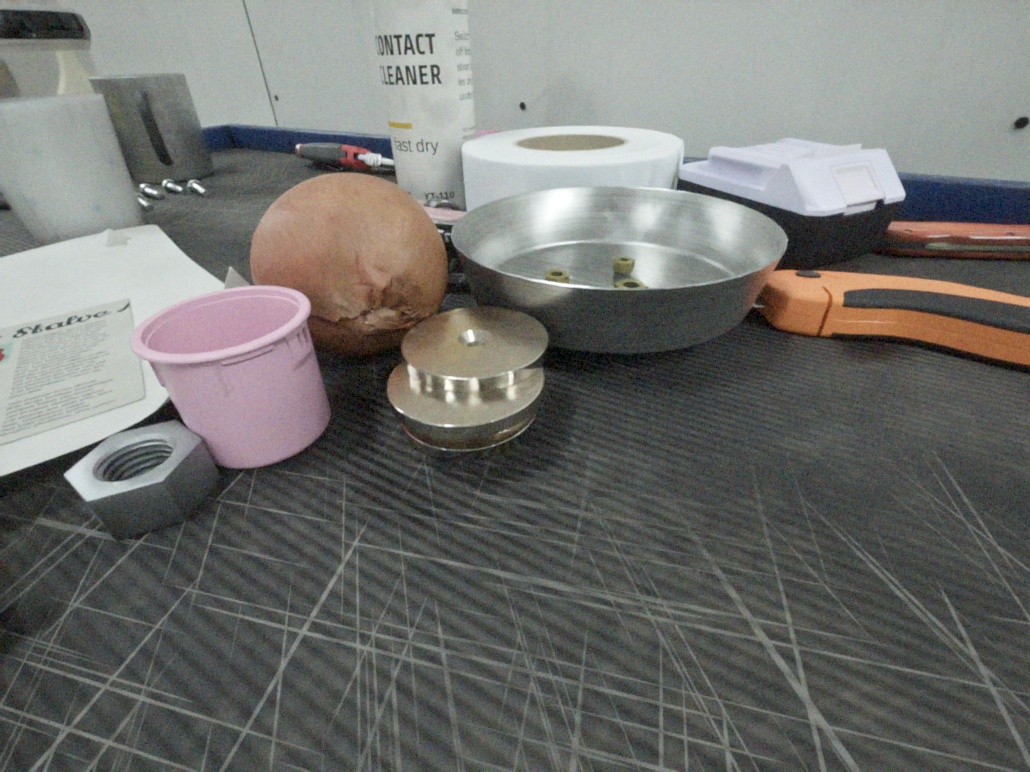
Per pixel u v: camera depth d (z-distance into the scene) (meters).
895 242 0.298
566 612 0.119
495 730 0.099
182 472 0.144
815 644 0.112
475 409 0.145
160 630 0.118
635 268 0.260
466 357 0.160
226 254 0.337
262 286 0.173
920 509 0.142
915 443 0.165
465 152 0.335
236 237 0.367
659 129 0.470
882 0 0.354
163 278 0.300
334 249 0.170
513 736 0.098
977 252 0.291
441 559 0.133
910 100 0.372
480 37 0.514
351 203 0.173
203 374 0.139
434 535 0.139
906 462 0.158
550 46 0.484
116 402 0.192
